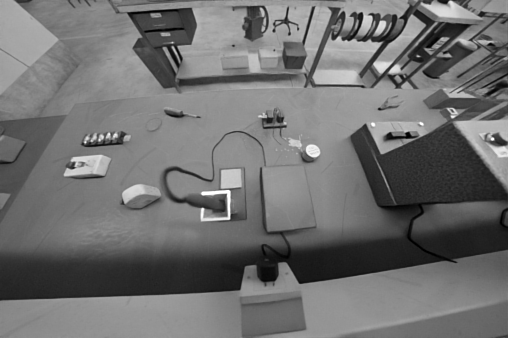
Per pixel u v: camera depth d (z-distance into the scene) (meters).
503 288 0.142
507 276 0.160
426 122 0.436
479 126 0.173
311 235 0.296
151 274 0.261
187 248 0.282
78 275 0.256
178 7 0.867
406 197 0.251
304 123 0.418
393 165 0.273
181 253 0.278
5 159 0.391
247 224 0.304
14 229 0.286
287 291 0.138
